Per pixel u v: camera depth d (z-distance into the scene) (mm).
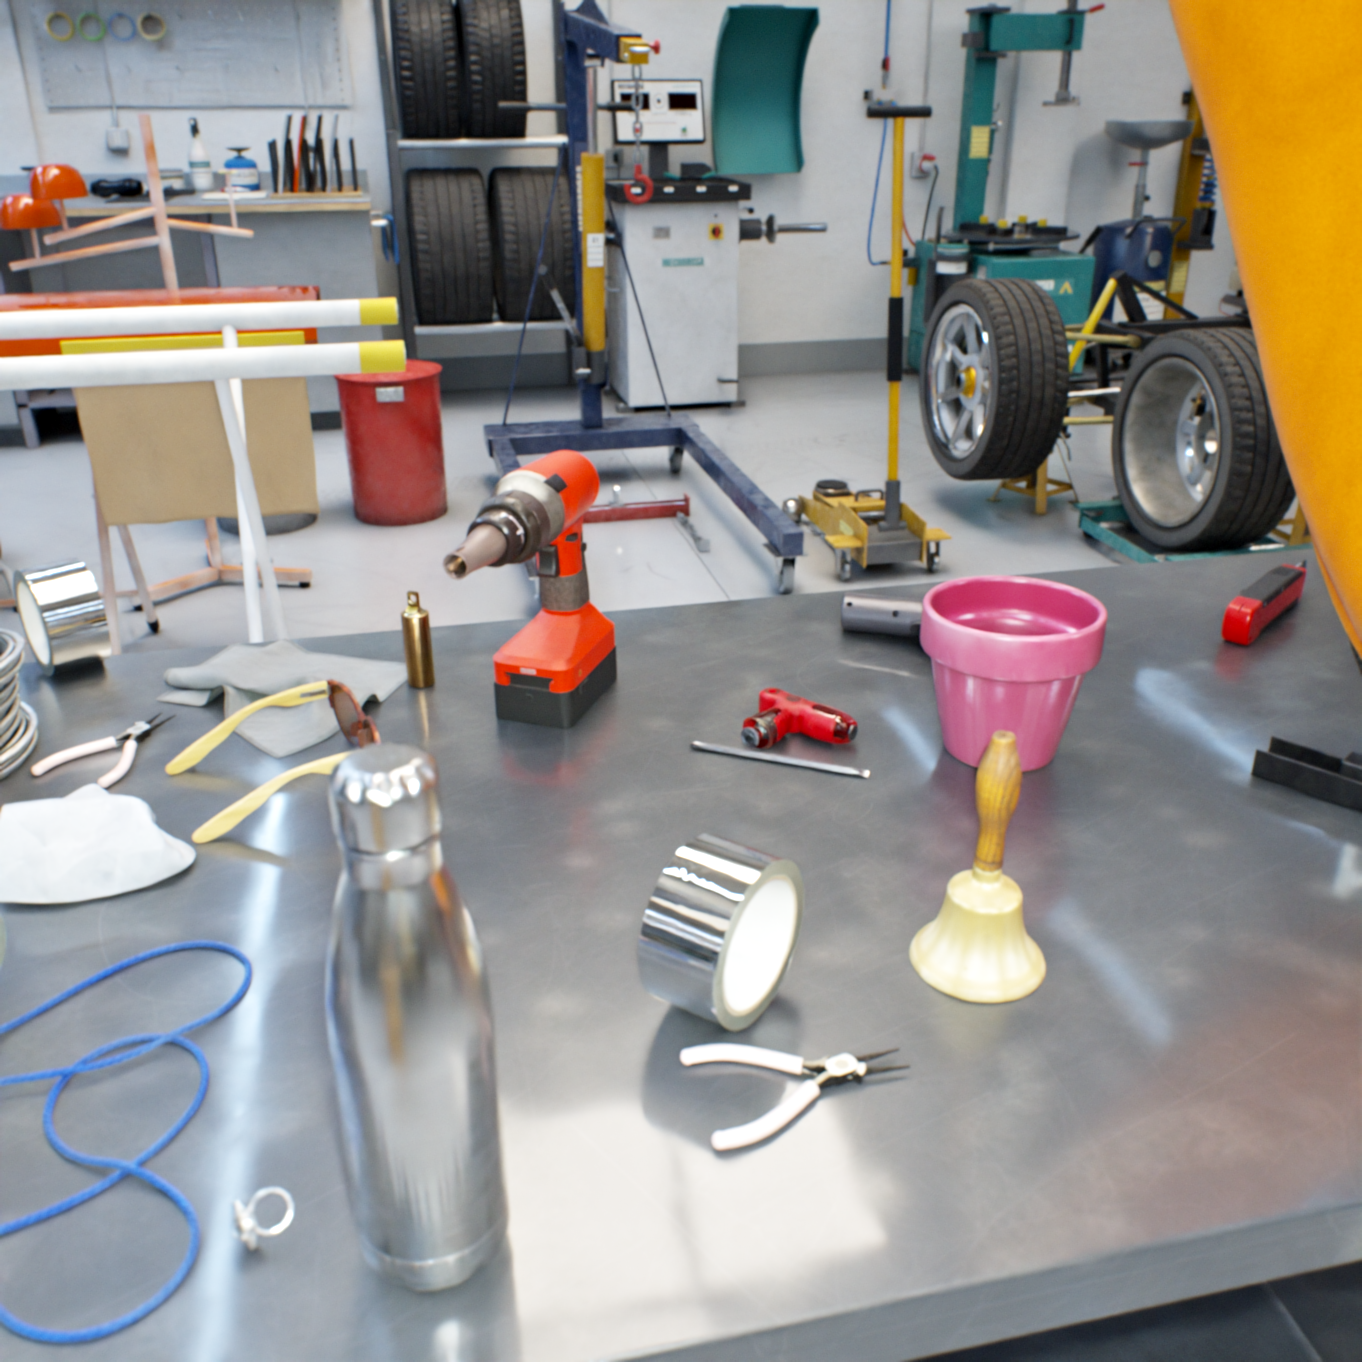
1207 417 3636
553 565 1085
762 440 5084
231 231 3372
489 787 999
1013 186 6131
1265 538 3707
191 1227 608
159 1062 717
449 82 4881
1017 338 3712
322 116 5151
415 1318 566
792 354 6277
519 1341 556
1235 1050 723
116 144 5219
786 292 6147
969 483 4518
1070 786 997
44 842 852
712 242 5293
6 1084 701
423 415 3991
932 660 1021
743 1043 729
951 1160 649
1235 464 3325
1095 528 3817
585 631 1118
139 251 5439
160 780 1011
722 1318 566
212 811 967
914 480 4555
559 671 1069
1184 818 953
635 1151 655
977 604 1072
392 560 3793
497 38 4862
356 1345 554
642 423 4514
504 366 5982
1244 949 808
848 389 5949
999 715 985
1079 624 1036
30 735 1044
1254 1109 681
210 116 5297
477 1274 587
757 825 946
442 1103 529
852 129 5911
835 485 4031
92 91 5153
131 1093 694
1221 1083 699
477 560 939
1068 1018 748
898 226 3339
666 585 3593
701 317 5408
